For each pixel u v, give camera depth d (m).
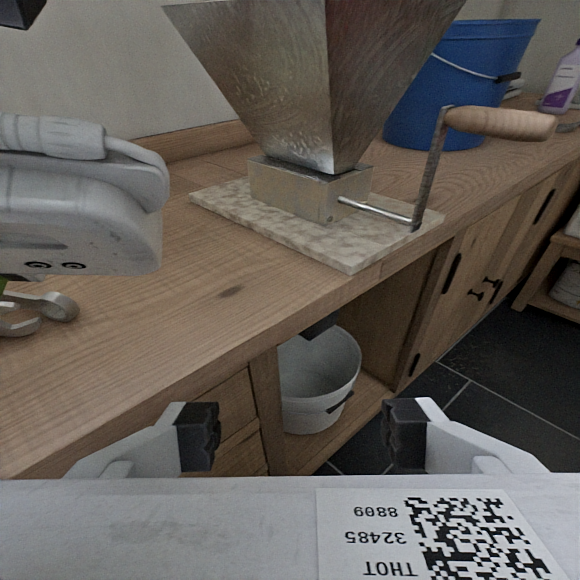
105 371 0.336
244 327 0.380
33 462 0.268
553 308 1.498
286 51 0.356
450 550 0.051
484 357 1.388
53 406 0.306
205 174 0.765
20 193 0.095
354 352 0.958
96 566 0.051
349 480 0.067
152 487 0.066
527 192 0.857
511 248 1.089
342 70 0.355
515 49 0.711
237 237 0.538
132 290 0.437
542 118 0.297
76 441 0.282
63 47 0.617
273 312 0.398
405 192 0.662
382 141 0.939
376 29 0.343
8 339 0.374
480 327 1.521
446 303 0.921
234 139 0.912
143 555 0.052
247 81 0.437
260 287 0.436
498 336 1.476
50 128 0.085
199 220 0.588
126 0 0.638
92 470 0.081
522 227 1.031
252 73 0.418
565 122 1.060
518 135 0.310
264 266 0.473
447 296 0.888
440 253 0.723
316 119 0.416
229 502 0.061
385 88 0.422
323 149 0.459
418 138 0.849
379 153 0.856
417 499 0.061
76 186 0.100
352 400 1.095
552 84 1.106
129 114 0.740
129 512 0.060
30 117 0.085
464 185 0.683
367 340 1.085
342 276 0.451
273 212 0.568
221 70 0.451
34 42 0.590
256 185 0.584
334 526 0.056
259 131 0.520
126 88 0.712
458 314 1.098
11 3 0.108
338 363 1.072
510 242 1.033
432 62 0.729
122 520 0.058
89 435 0.288
